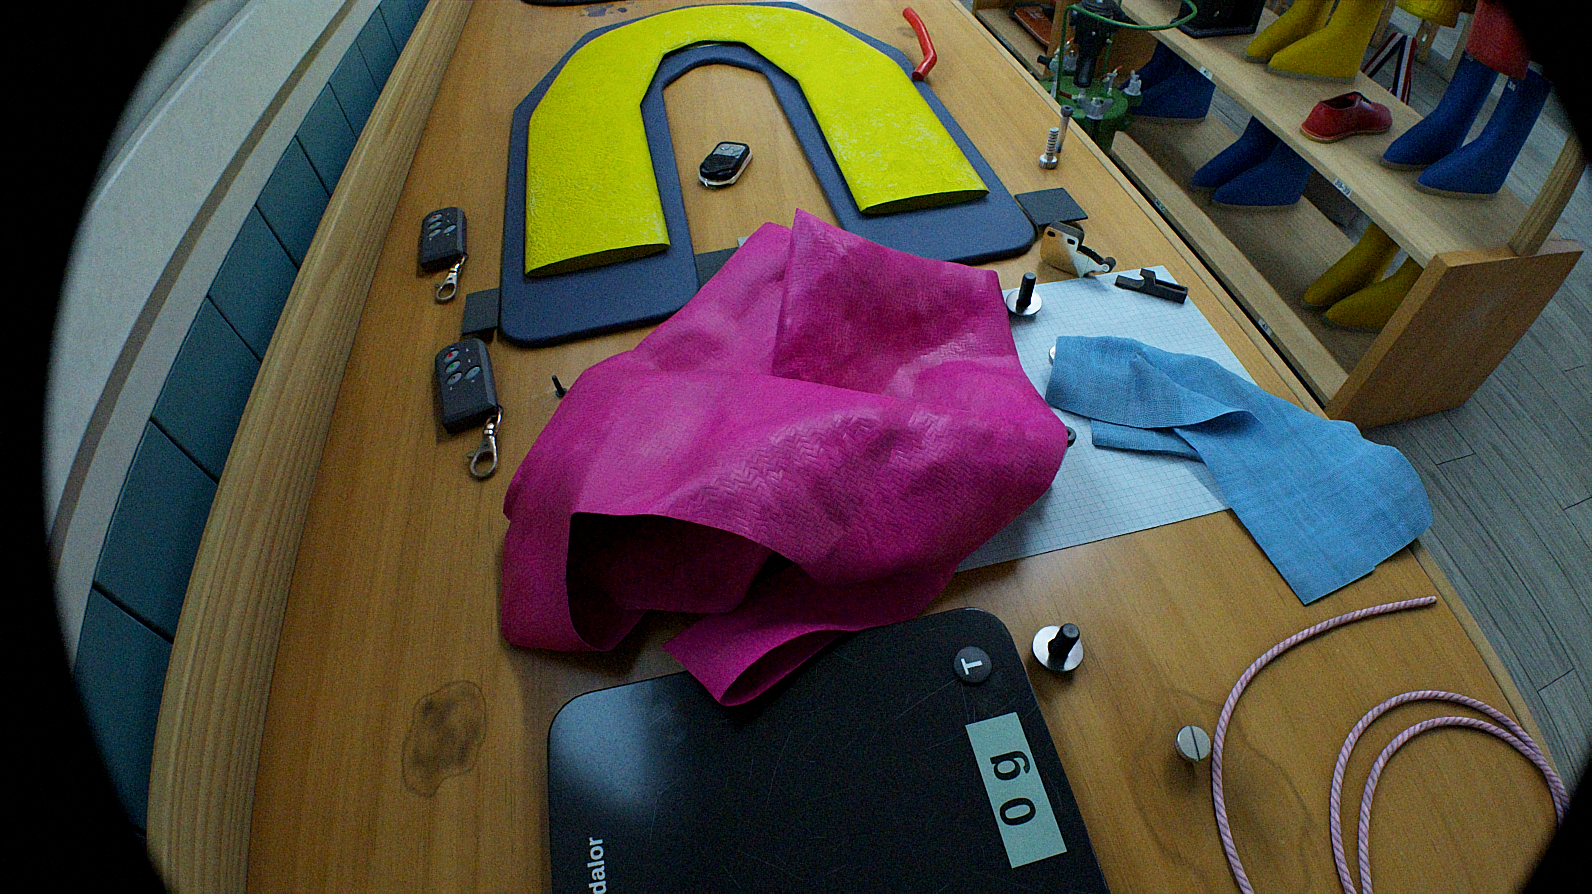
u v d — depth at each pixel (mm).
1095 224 554
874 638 328
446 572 371
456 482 408
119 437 285
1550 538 1379
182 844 237
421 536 385
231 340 388
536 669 339
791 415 322
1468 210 1289
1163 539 379
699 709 309
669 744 300
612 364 428
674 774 292
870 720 305
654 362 449
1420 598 352
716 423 342
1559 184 1033
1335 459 399
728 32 755
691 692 314
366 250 523
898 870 269
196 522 335
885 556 321
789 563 371
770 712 308
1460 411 1609
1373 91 1609
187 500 331
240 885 265
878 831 278
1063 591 361
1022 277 469
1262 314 1669
